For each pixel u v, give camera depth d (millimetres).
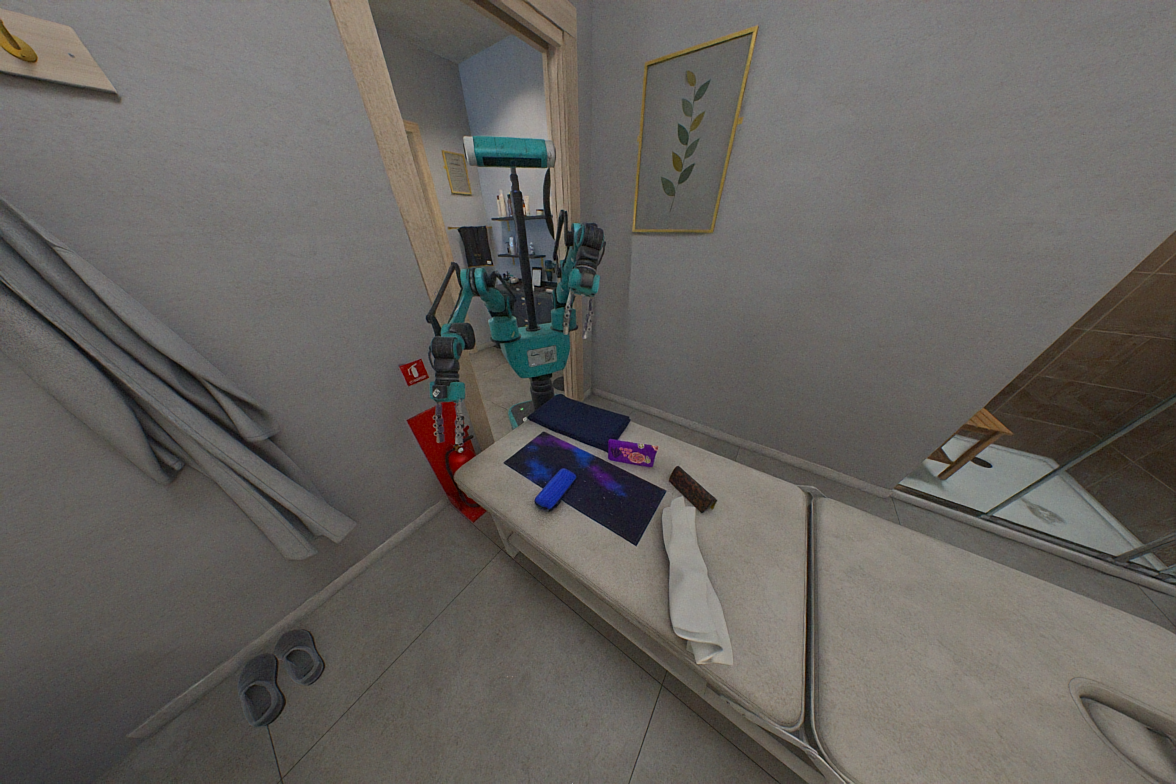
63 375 480
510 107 2240
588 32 1271
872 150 994
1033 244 893
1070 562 1239
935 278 1058
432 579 1236
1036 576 1193
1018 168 843
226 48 568
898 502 1542
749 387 1716
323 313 852
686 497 859
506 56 2058
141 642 755
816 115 1029
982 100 822
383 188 867
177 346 583
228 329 705
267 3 588
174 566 762
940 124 885
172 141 556
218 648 906
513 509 846
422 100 2202
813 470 1726
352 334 934
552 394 1750
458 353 722
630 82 1300
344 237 831
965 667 513
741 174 1241
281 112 655
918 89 877
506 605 1149
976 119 844
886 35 861
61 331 496
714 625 512
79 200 501
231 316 702
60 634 639
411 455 1279
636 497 870
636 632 901
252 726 854
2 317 426
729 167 1253
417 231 977
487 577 1244
